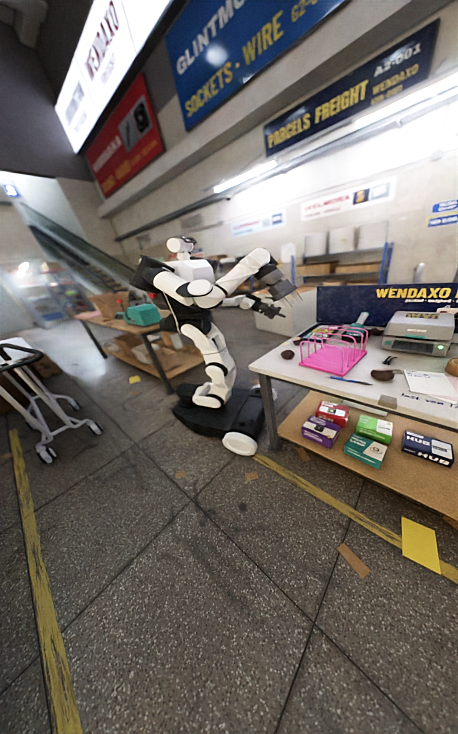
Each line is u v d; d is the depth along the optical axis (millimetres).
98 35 4089
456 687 528
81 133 5868
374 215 3074
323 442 1033
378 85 2426
